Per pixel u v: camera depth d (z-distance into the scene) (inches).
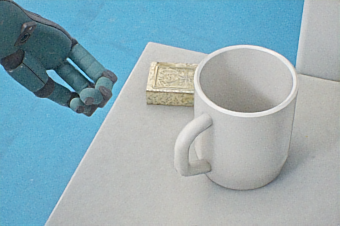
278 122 21.50
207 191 23.68
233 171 22.77
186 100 26.15
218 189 23.72
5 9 20.32
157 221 22.92
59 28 22.10
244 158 22.26
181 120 25.91
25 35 21.17
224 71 23.58
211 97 24.04
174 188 23.80
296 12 77.56
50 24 21.84
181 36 75.37
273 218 22.88
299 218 22.85
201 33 75.61
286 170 24.20
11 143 65.72
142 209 23.25
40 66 22.15
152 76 26.52
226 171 22.88
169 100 26.24
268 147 22.10
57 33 21.99
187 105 26.33
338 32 27.29
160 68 26.80
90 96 21.43
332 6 26.58
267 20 76.77
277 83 23.35
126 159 24.72
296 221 22.78
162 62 27.03
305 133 25.32
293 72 22.13
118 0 79.88
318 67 28.79
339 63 28.29
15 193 61.77
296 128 25.49
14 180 62.75
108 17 77.87
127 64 72.62
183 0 79.56
